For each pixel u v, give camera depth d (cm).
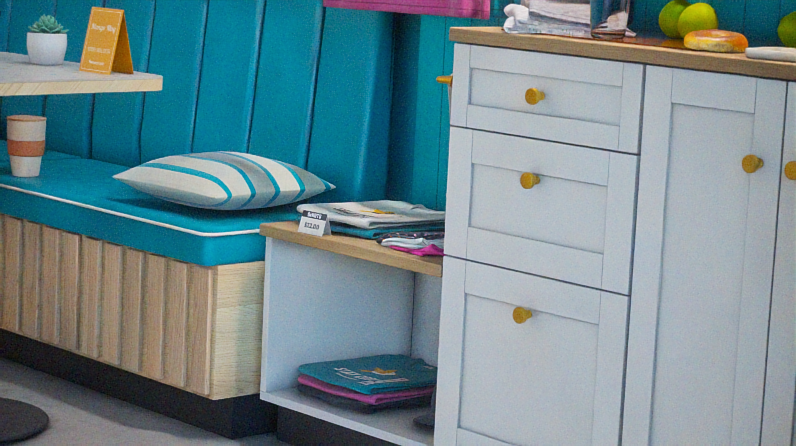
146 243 432.2
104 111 515.4
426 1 395.1
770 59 322.7
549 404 363.4
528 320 365.9
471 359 377.3
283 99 464.5
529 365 366.4
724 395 334.2
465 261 375.8
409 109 450.4
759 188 325.3
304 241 409.4
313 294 430.1
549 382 363.1
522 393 368.2
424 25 441.0
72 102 525.9
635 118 343.3
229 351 424.5
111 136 513.1
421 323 448.6
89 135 522.7
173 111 494.5
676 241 339.5
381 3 404.1
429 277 445.8
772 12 373.1
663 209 340.3
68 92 399.8
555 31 361.9
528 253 363.8
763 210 325.0
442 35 437.1
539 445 365.9
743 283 328.9
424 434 397.1
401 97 452.1
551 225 360.2
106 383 461.0
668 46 341.3
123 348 446.4
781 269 323.1
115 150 512.6
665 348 342.8
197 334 424.1
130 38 508.4
